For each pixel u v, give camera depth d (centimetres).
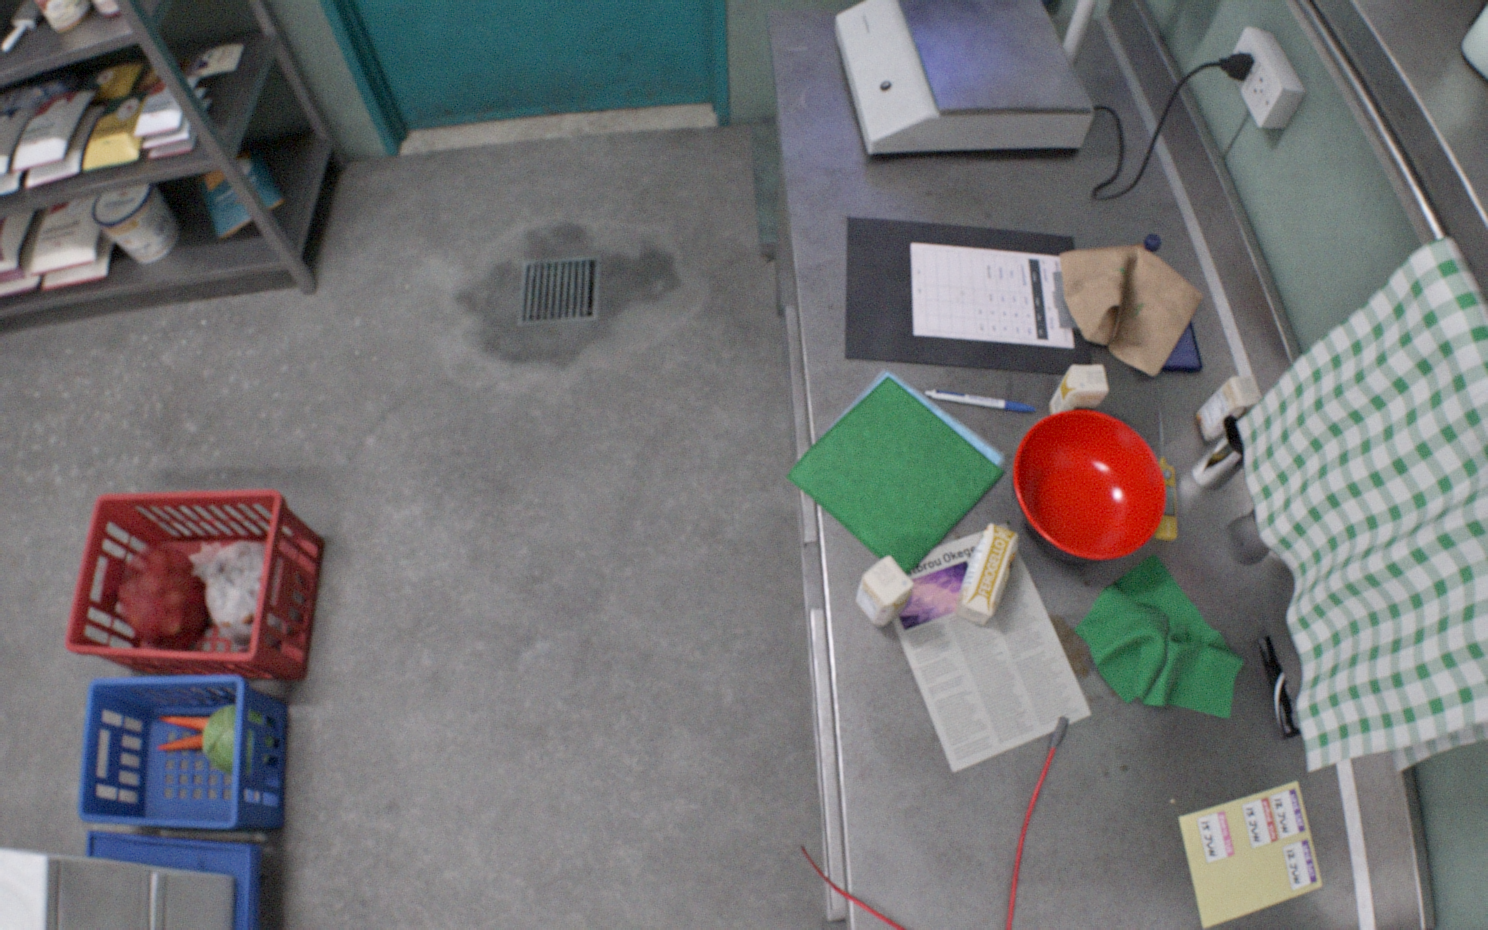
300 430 202.5
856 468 103.0
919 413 105.8
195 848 148.5
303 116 219.2
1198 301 111.2
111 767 156.6
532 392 205.6
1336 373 64.6
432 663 180.1
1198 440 104.8
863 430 104.9
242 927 142.9
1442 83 47.9
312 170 218.8
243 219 210.2
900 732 91.4
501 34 212.6
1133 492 98.8
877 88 121.4
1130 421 105.8
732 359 208.5
